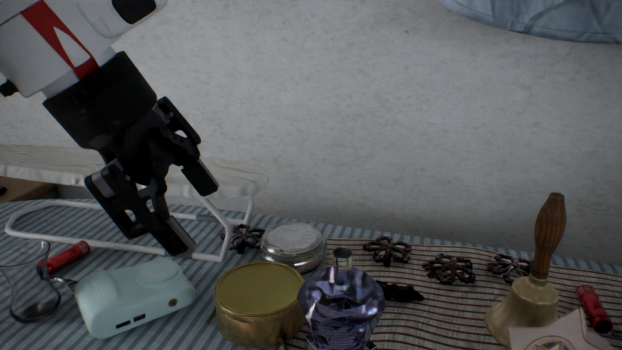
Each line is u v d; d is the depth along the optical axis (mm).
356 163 825
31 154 675
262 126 847
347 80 773
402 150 793
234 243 656
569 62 675
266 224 706
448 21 698
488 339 484
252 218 724
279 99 818
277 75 802
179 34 823
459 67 718
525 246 799
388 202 837
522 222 784
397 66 743
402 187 818
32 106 973
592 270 598
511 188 767
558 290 561
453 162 777
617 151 703
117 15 348
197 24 807
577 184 737
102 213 736
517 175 757
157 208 373
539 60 685
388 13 716
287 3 752
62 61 323
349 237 673
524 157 743
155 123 417
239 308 457
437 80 734
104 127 353
